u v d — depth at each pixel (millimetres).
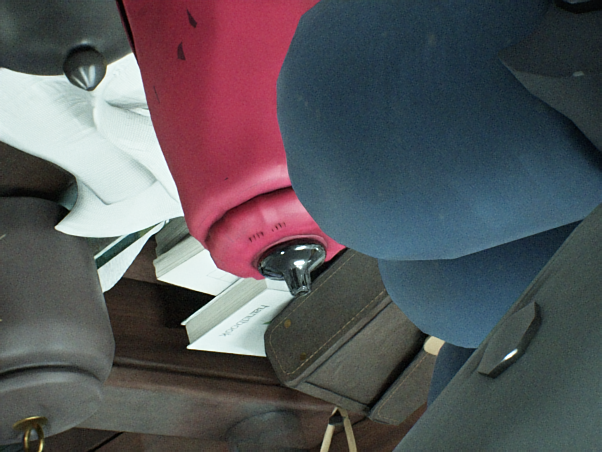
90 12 666
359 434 1706
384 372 1443
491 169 69
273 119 488
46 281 942
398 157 70
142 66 527
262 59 497
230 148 489
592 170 68
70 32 670
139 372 1465
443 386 94
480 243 74
